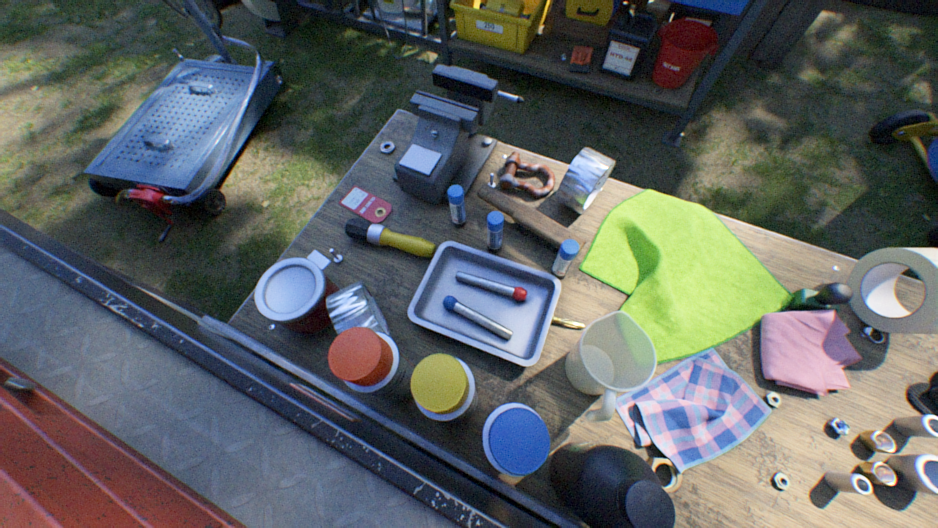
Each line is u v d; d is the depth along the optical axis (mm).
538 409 497
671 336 532
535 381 513
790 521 430
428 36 2112
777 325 510
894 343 517
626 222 609
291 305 502
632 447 472
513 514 339
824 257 581
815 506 436
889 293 526
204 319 520
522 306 561
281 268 523
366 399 511
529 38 1746
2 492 212
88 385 357
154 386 354
